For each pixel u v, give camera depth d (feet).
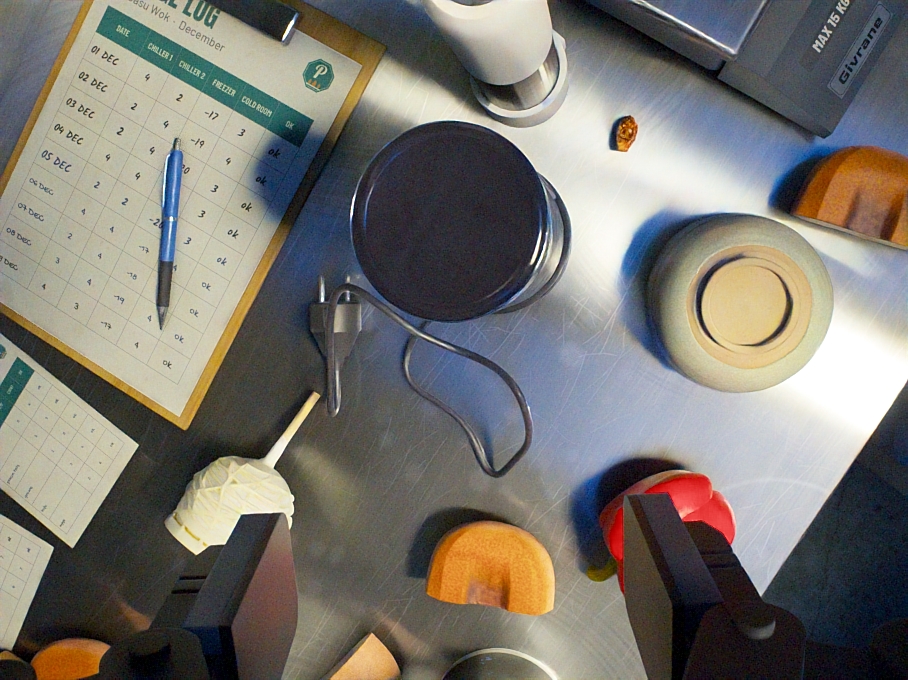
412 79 2.075
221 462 2.053
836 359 1.967
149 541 2.269
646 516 0.447
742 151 1.968
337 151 2.116
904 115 1.908
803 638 0.332
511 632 2.131
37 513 2.315
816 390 1.979
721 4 1.680
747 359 1.769
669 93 1.985
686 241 1.834
